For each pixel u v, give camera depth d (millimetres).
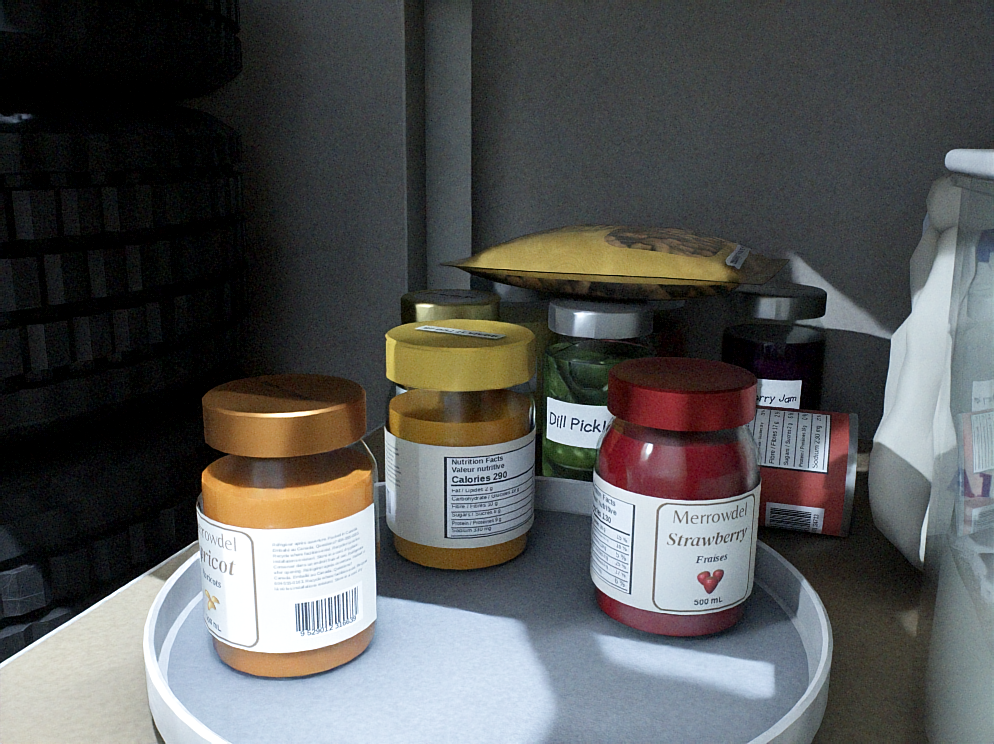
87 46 541
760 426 572
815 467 554
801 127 814
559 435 631
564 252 631
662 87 843
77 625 471
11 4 496
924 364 480
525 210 908
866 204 811
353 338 999
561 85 871
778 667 406
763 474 562
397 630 433
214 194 685
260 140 982
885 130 794
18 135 517
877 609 496
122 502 604
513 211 912
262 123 977
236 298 735
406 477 483
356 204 963
